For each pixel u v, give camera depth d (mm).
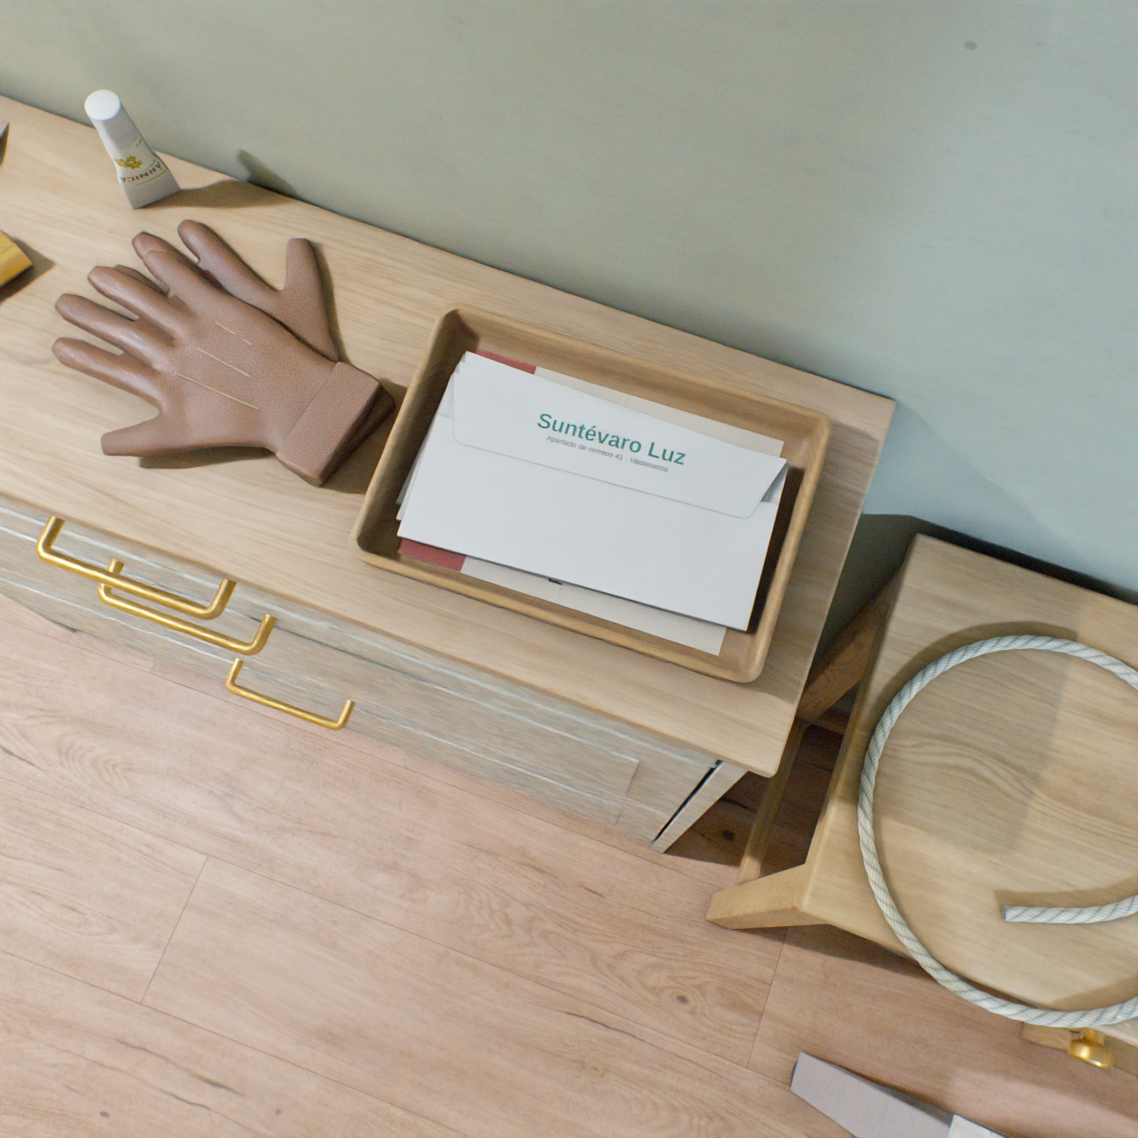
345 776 1726
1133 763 935
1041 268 656
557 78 653
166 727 1745
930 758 936
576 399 812
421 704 1137
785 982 1652
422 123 736
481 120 712
